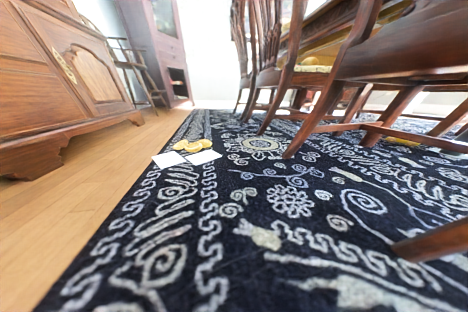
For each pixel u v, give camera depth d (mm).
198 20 1893
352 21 493
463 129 880
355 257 209
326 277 185
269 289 173
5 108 335
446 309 160
